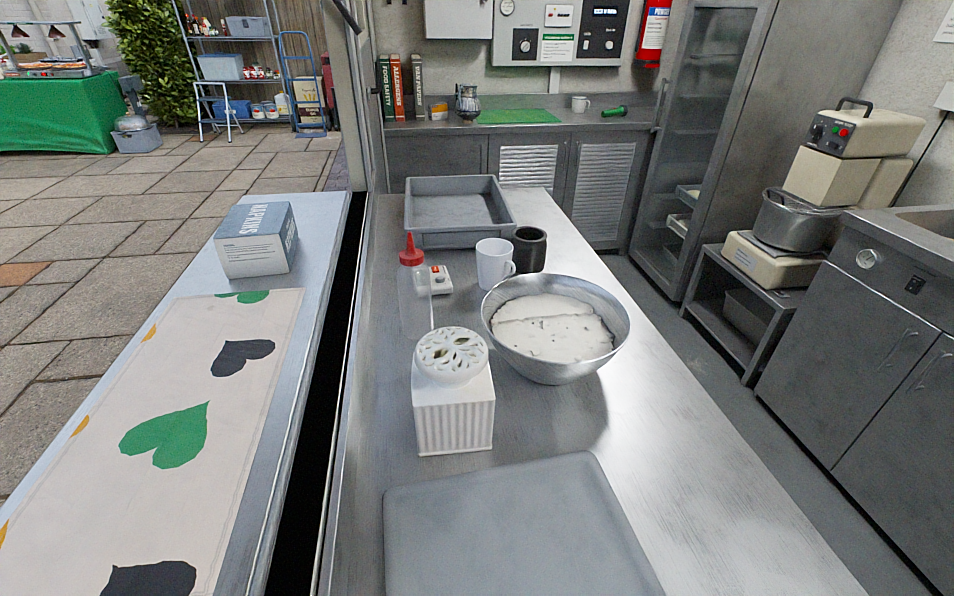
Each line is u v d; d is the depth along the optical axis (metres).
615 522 0.540
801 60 1.782
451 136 2.326
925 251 1.202
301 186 4.029
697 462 0.626
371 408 0.700
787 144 1.992
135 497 0.470
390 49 2.413
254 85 5.771
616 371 0.779
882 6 1.714
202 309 0.755
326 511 0.479
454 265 1.084
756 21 1.709
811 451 1.637
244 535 0.440
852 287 1.432
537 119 2.450
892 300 1.319
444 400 0.572
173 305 0.765
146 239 3.104
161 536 0.437
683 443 0.653
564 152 2.484
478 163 2.435
